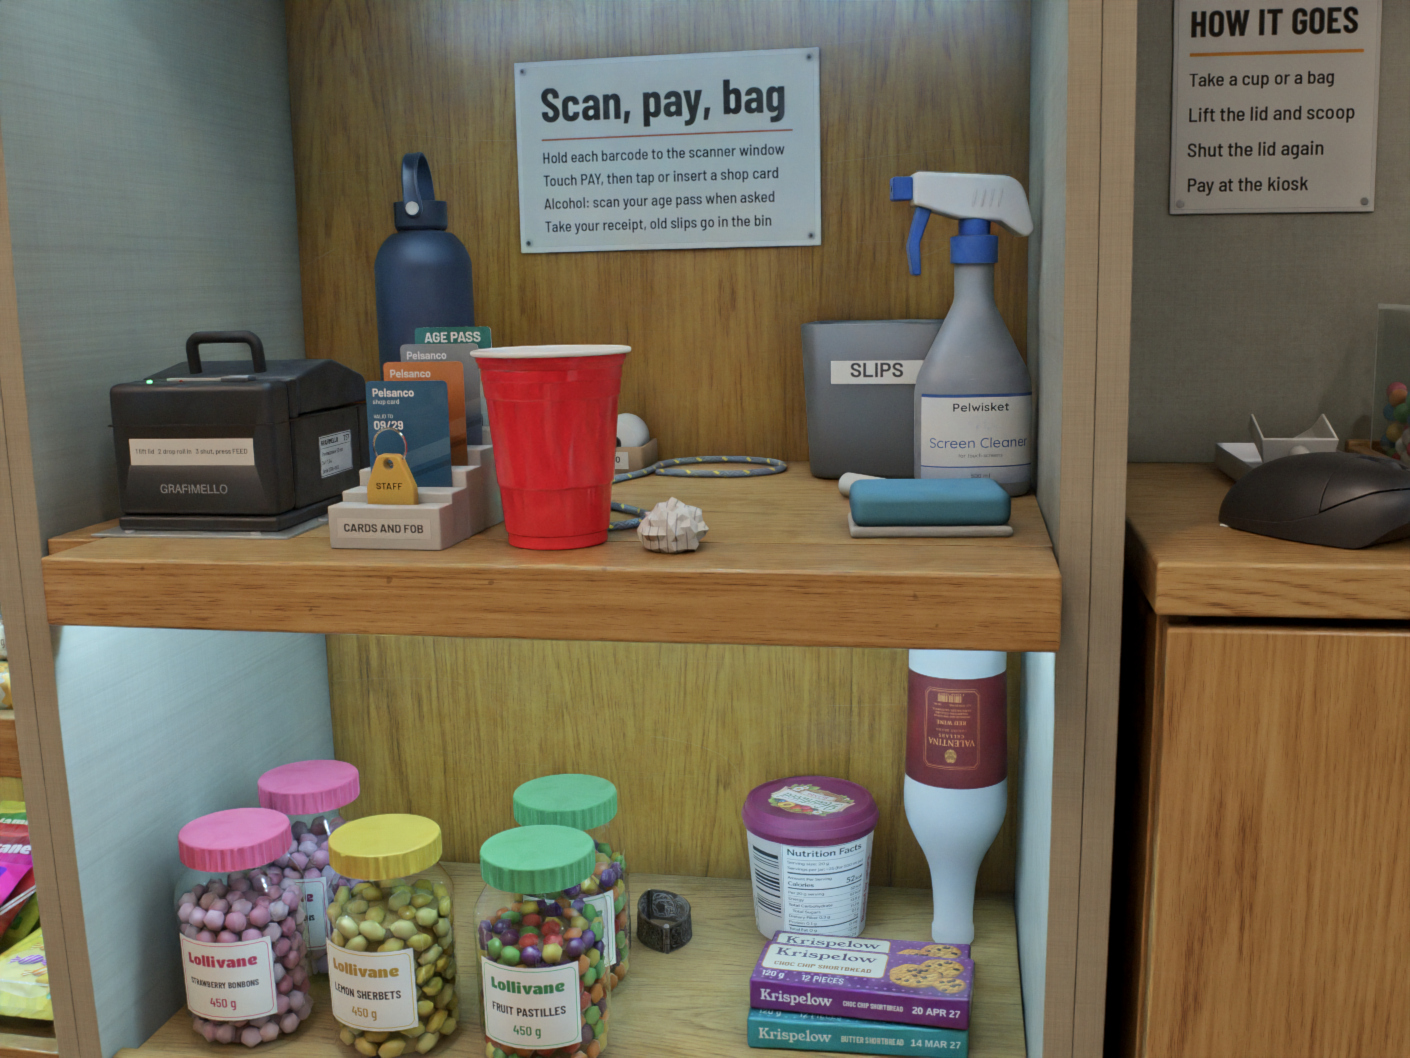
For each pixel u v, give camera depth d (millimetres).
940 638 735
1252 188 1083
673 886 1256
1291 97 1066
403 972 953
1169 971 783
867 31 1117
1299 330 1099
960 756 1065
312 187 1224
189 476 884
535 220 1189
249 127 1143
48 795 919
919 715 1079
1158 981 785
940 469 961
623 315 1195
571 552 805
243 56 1130
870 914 1191
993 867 1224
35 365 877
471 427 900
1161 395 1127
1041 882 867
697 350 1189
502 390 792
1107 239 737
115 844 968
